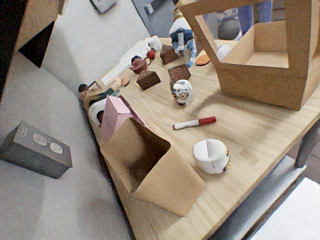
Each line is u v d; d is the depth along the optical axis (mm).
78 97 1227
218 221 307
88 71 1204
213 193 339
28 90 567
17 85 527
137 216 393
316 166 952
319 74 331
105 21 1117
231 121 422
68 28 1028
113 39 1195
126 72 1013
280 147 329
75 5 996
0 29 114
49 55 1038
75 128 657
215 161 308
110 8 1098
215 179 354
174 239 324
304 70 274
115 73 1062
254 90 399
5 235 188
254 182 316
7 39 118
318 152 986
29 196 254
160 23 1431
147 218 377
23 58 828
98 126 770
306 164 980
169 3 1393
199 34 340
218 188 340
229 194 323
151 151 403
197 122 459
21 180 265
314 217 247
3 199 219
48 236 230
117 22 1158
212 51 371
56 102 714
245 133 383
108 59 1241
